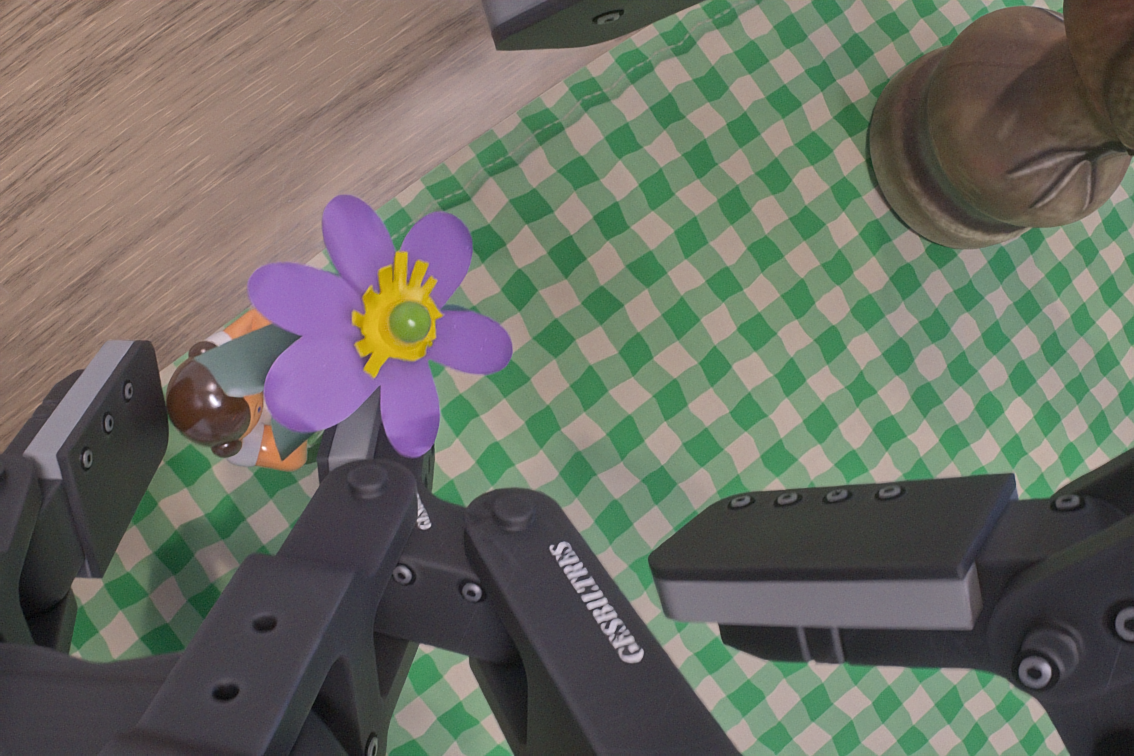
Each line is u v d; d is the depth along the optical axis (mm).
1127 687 77
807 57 254
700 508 243
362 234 117
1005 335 263
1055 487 265
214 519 220
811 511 105
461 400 233
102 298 218
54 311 215
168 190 222
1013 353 264
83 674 86
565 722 88
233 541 221
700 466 244
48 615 117
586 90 241
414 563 111
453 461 232
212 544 220
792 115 253
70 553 122
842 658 96
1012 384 263
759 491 117
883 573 85
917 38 262
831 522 99
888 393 255
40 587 115
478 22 238
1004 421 262
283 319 111
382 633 119
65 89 217
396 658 116
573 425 238
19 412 212
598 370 240
